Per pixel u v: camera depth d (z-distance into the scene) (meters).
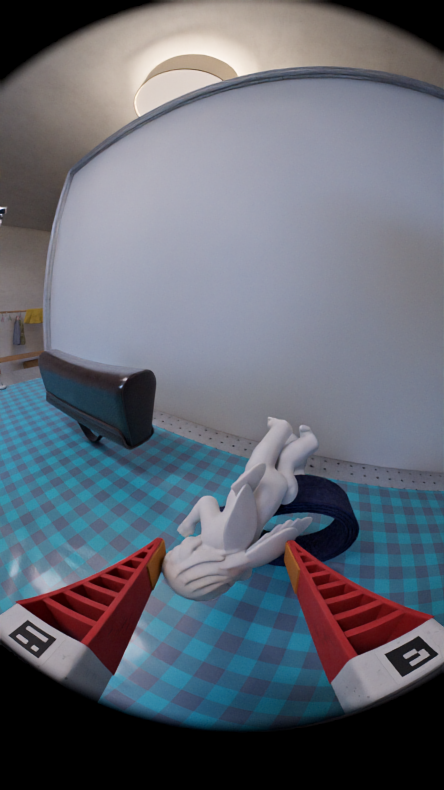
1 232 1.445
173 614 0.099
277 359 0.384
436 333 0.269
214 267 0.401
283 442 0.146
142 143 0.419
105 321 0.554
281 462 0.140
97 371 0.272
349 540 0.149
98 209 0.519
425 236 0.245
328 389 0.358
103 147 0.475
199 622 0.096
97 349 0.589
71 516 0.175
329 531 0.181
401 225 0.259
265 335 0.385
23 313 2.187
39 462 0.241
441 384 0.276
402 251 0.269
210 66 0.313
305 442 0.148
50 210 1.612
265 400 0.405
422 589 0.089
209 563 0.083
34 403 0.417
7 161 0.498
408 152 0.206
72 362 0.306
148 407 0.293
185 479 0.297
